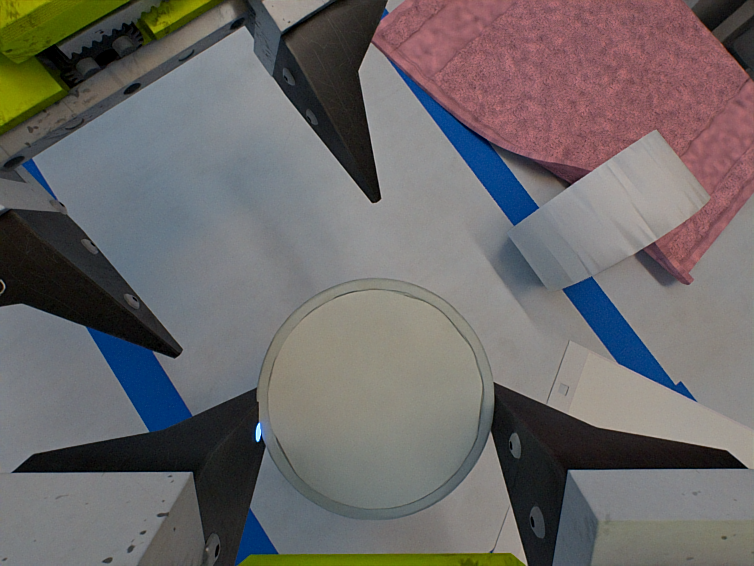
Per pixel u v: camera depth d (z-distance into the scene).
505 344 0.302
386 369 0.118
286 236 0.302
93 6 0.099
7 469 0.256
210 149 0.309
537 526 0.086
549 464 0.083
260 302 0.291
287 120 0.320
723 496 0.069
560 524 0.078
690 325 0.319
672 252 0.325
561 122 0.338
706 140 0.349
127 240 0.290
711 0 0.516
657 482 0.072
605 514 0.066
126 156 0.302
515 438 0.101
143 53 0.121
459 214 0.318
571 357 0.304
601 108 0.345
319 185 0.312
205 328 0.284
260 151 0.313
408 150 0.325
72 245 0.123
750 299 0.328
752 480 0.073
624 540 0.066
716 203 0.338
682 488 0.071
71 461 0.081
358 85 0.135
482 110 0.333
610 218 0.221
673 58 0.362
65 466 0.080
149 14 0.117
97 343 0.275
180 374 0.277
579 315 0.312
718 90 0.360
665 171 0.220
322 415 0.116
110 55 0.126
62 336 0.274
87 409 0.267
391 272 0.304
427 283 0.305
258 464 0.115
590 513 0.067
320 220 0.307
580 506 0.071
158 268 0.289
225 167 0.308
